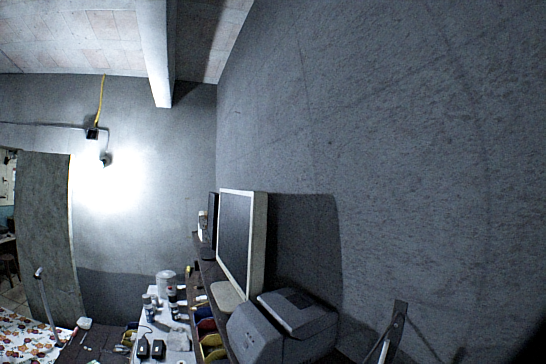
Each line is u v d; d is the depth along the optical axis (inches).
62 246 32.58
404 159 8.95
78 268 38.56
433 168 7.21
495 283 2.49
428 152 7.59
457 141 6.11
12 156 70.01
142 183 56.04
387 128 10.24
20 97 42.66
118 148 55.85
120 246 47.29
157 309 34.51
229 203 24.99
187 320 32.21
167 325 28.87
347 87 13.66
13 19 22.71
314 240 15.48
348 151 13.26
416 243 7.19
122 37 43.73
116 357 17.52
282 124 23.24
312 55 18.05
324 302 12.39
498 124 4.17
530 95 2.64
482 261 3.57
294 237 18.50
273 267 21.81
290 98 21.81
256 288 15.17
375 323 7.46
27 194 34.75
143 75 64.11
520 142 3.13
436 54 7.05
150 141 60.59
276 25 26.33
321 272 13.75
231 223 22.94
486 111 4.73
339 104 14.45
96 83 57.57
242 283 16.66
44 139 45.07
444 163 6.67
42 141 44.56
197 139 66.72
